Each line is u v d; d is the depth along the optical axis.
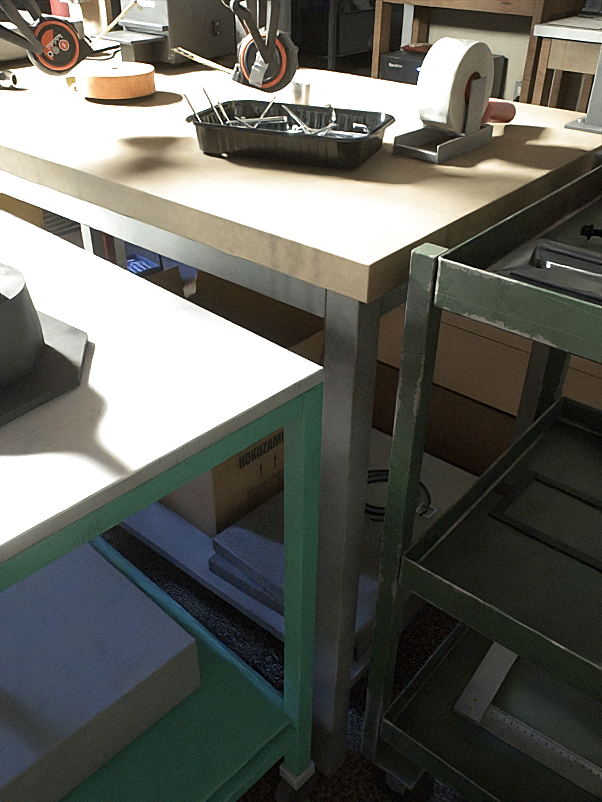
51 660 0.955
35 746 0.857
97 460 0.583
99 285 0.850
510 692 1.063
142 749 0.962
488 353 1.872
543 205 0.756
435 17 3.934
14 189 1.017
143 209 0.802
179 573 1.508
